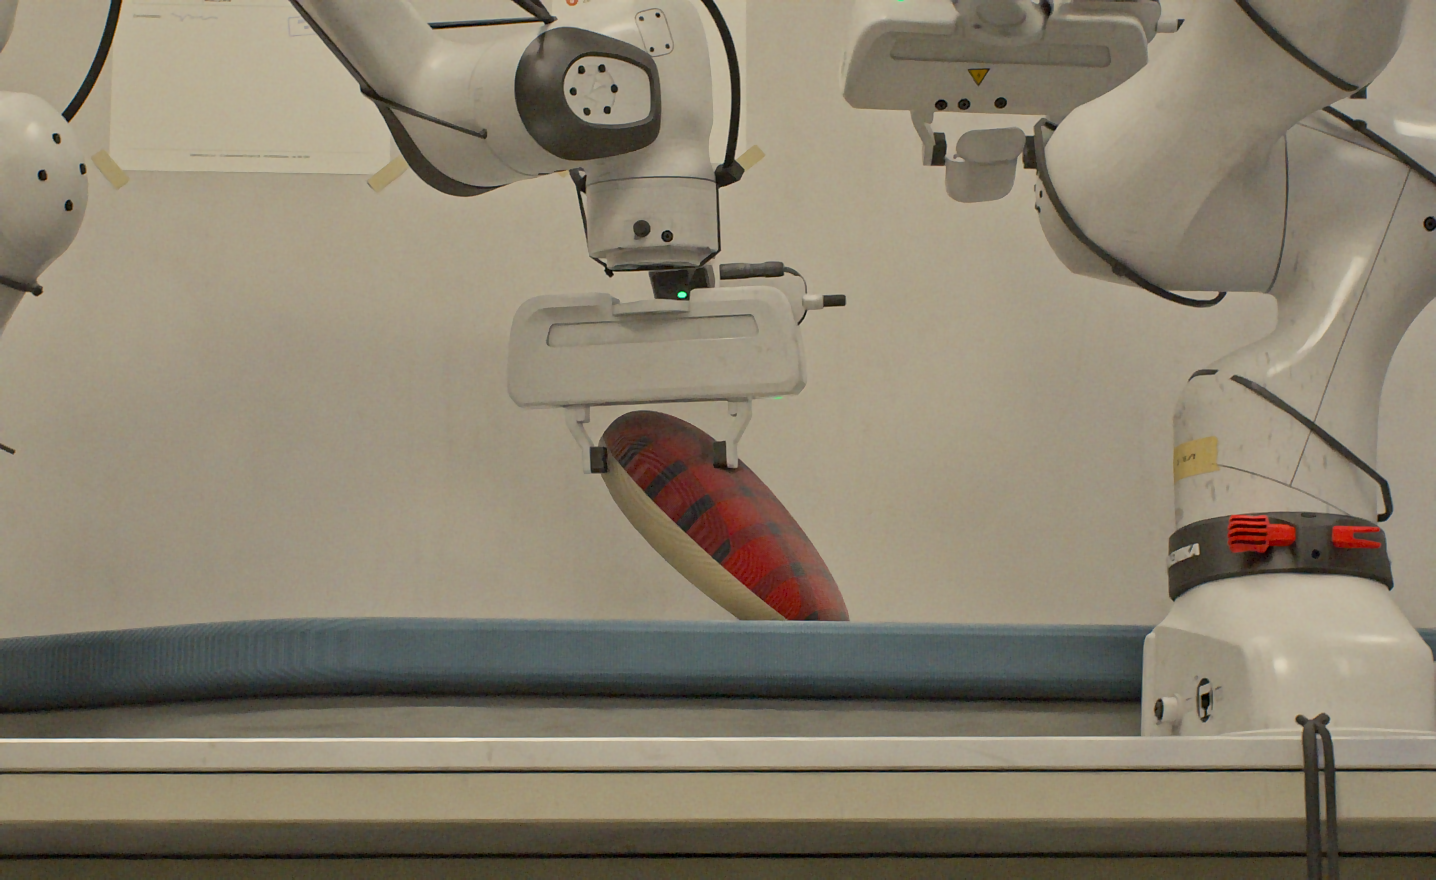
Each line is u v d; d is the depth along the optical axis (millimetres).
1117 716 2468
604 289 2982
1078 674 2450
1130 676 2452
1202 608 2120
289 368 2955
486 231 2987
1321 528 2107
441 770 1975
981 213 3012
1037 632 2456
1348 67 2095
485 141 2627
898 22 2550
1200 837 2237
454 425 2953
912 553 2952
